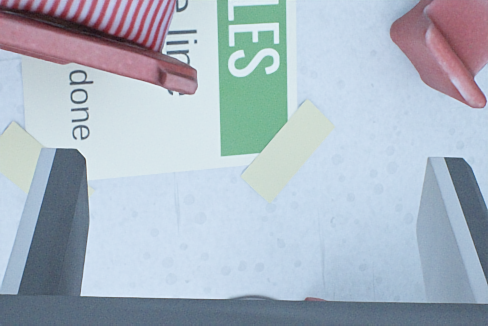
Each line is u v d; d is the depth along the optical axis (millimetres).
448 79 404
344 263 448
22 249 190
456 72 401
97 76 399
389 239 452
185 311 161
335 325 160
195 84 313
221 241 428
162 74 311
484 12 425
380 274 454
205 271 428
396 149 446
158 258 421
